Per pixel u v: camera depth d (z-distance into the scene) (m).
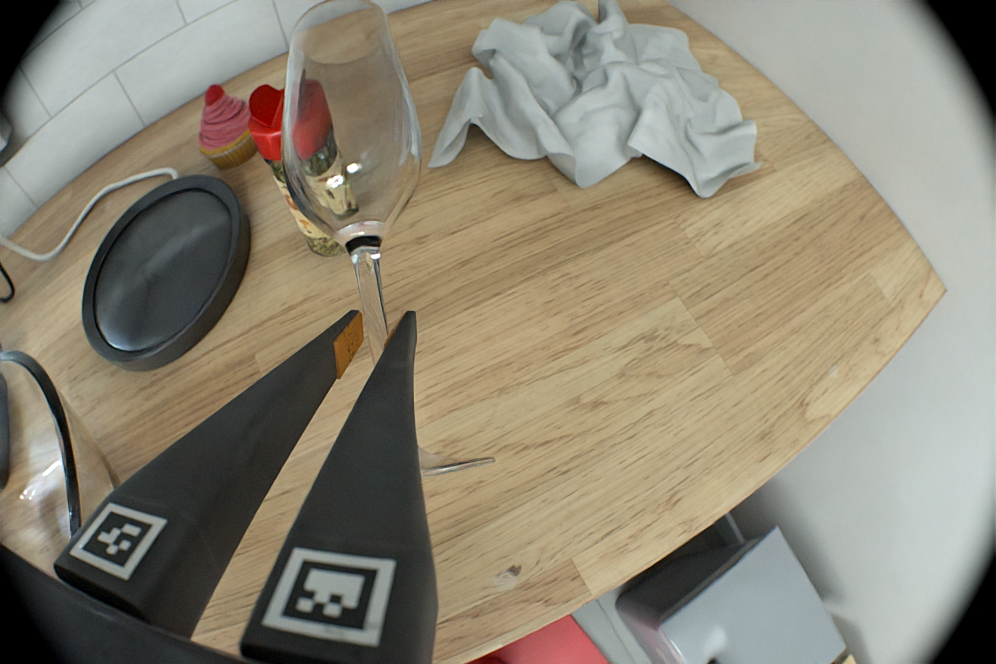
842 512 0.626
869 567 0.573
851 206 0.375
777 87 0.450
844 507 0.618
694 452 0.289
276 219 0.371
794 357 0.313
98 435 0.294
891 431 0.483
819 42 0.361
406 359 0.136
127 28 0.328
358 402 0.111
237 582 0.256
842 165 0.399
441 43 0.470
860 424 0.543
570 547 0.268
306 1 0.438
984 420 0.317
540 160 0.389
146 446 0.292
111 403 0.306
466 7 0.508
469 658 0.240
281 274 0.349
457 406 0.305
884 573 0.534
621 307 0.332
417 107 0.422
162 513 0.067
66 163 0.401
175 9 0.350
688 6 0.505
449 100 0.425
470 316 0.331
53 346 0.328
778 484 0.796
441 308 0.334
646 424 0.298
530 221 0.362
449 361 0.318
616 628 1.005
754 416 0.297
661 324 0.326
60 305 0.347
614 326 0.326
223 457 0.086
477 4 0.511
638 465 0.287
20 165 0.346
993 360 0.293
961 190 0.278
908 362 0.428
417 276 0.344
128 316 0.320
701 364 0.313
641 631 0.817
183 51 0.401
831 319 0.325
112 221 0.387
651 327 0.325
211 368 0.318
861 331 0.320
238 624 0.243
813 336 0.320
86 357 0.323
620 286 0.338
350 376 0.314
